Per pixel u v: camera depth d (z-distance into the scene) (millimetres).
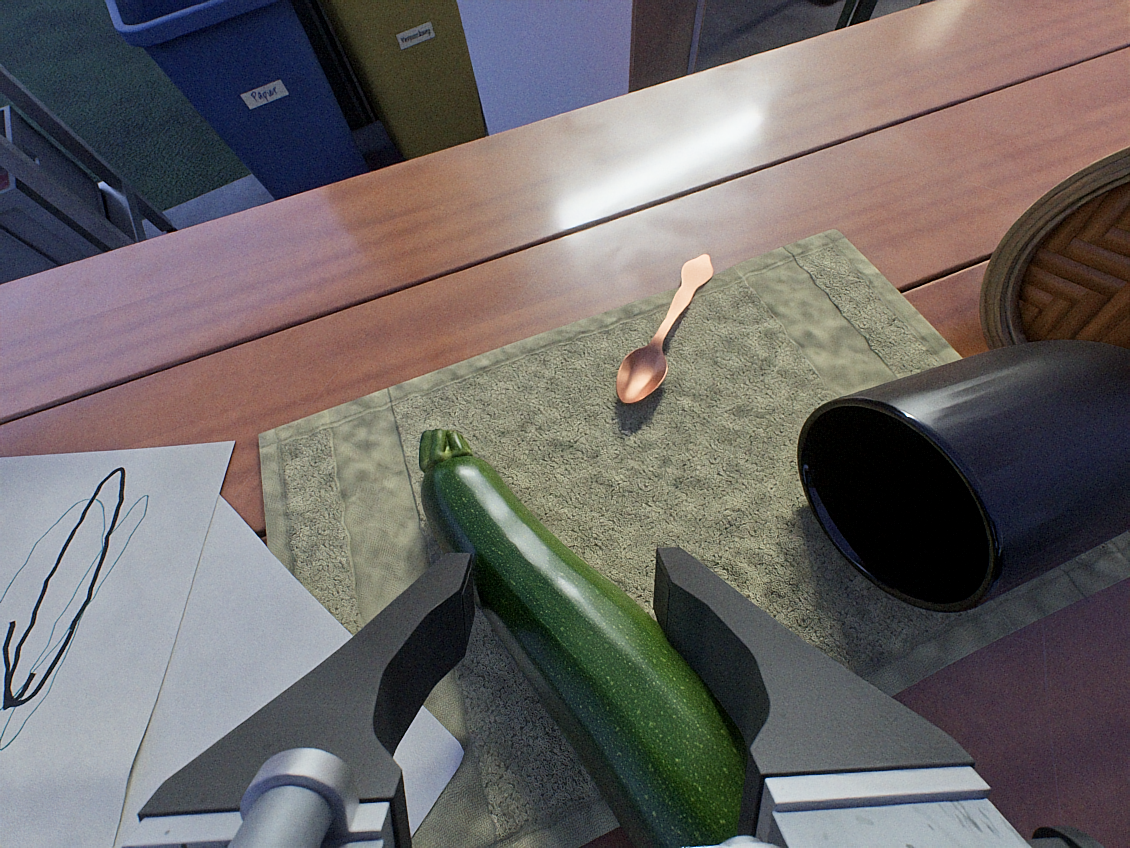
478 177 305
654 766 114
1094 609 169
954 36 341
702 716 120
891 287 237
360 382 237
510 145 318
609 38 708
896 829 72
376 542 195
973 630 165
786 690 95
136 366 252
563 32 734
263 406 234
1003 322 205
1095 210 167
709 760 112
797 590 175
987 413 123
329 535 198
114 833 157
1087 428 120
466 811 152
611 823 148
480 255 272
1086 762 150
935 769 79
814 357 221
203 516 208
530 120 907
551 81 815
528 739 160
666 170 295
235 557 198
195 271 283
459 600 130
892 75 325
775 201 276
